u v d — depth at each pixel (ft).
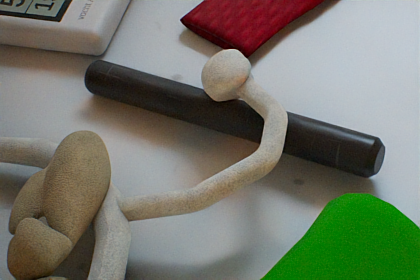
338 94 1.481
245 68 1.346
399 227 1.137
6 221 1.334
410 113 1.450
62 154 1.248
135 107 1.474
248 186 1.364
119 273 1.190
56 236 1.160
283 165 1.388
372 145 1.314
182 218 1.329
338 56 1.537
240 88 1.354
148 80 1.432
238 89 1.358
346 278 1.096
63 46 1.539
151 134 1.435
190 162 1.397
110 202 1.255
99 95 1.474
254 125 1.367
